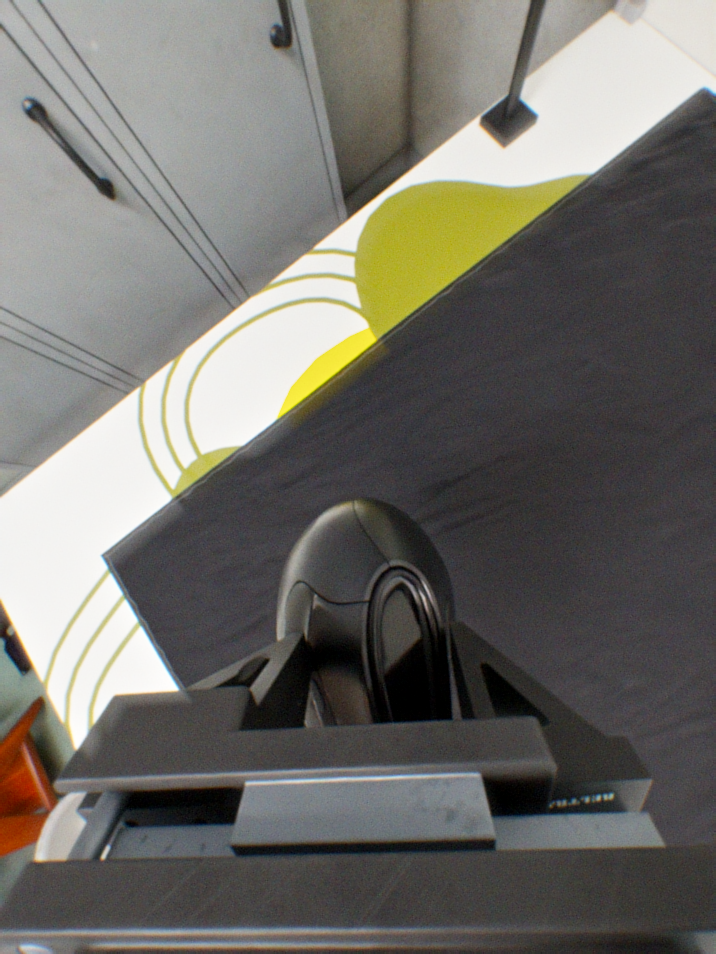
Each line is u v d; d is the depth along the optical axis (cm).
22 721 123.1
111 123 42.9
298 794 5.9
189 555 51.9
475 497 47.5
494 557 46.3
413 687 10.7
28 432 69.6
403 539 13.2
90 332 61.7
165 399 55.3
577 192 50.2
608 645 43.5
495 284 50.3
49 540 55.2
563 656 44.0
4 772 111.9
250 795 5.9
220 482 52.5
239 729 6.9
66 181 44.5
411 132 124.2
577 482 46.0
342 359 52.2
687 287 46.8
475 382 49.1
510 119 51.3
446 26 89.9
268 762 6.1
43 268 50.1
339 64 94.6
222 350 54.9
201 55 43.2
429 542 15.4
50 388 65.2
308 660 12.1
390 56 101.2
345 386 51.5
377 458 49.8
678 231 47.8
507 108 50.2
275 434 52.2
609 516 45.0
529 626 44.9
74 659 52.5
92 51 37.7
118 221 51.4
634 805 7.6
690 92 49.7
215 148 51.9
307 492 50.6
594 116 51.2
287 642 11.2
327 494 50.1
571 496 45.9
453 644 11.2
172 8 38.9
